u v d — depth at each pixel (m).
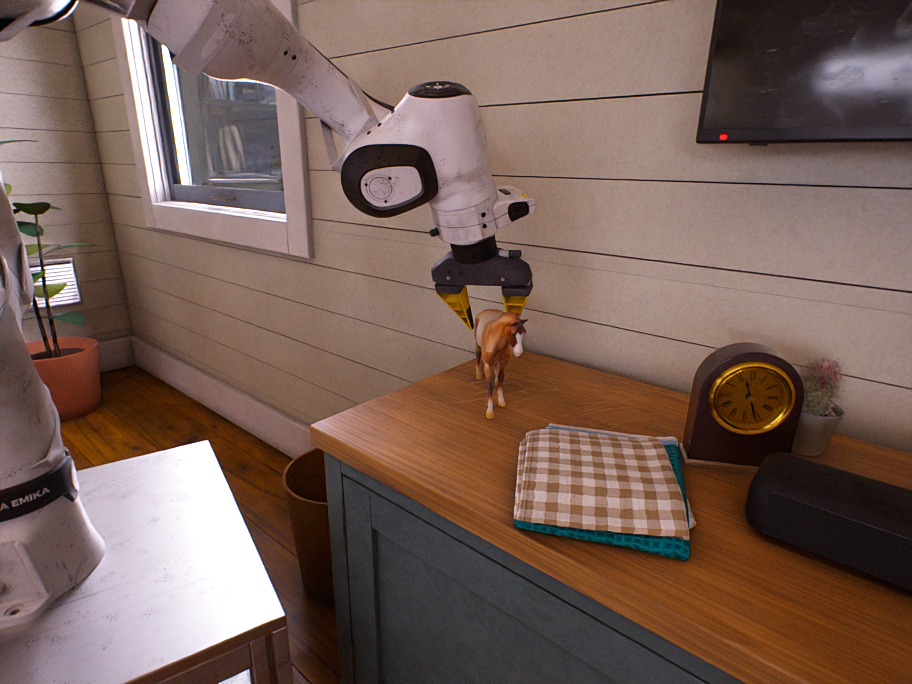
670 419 0.753
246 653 0.569
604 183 0.870
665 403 0.805
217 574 0.636
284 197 1.529
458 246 0.693
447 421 0.735
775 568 0.474
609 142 0.849
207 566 0.648
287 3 1.228
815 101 0.572
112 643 0.542
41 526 0.582
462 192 0.631
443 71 1.020
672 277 0.836
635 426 0.731
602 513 0.509
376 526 0.707
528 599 0.554
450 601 0.654
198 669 0.542
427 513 0.629
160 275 2.122
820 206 0.692
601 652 0.508
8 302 0.498
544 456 0.585
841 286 0.699
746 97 0.611
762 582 0.457
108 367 2.425
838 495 0.468
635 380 0.918
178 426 1.937
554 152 0.913
